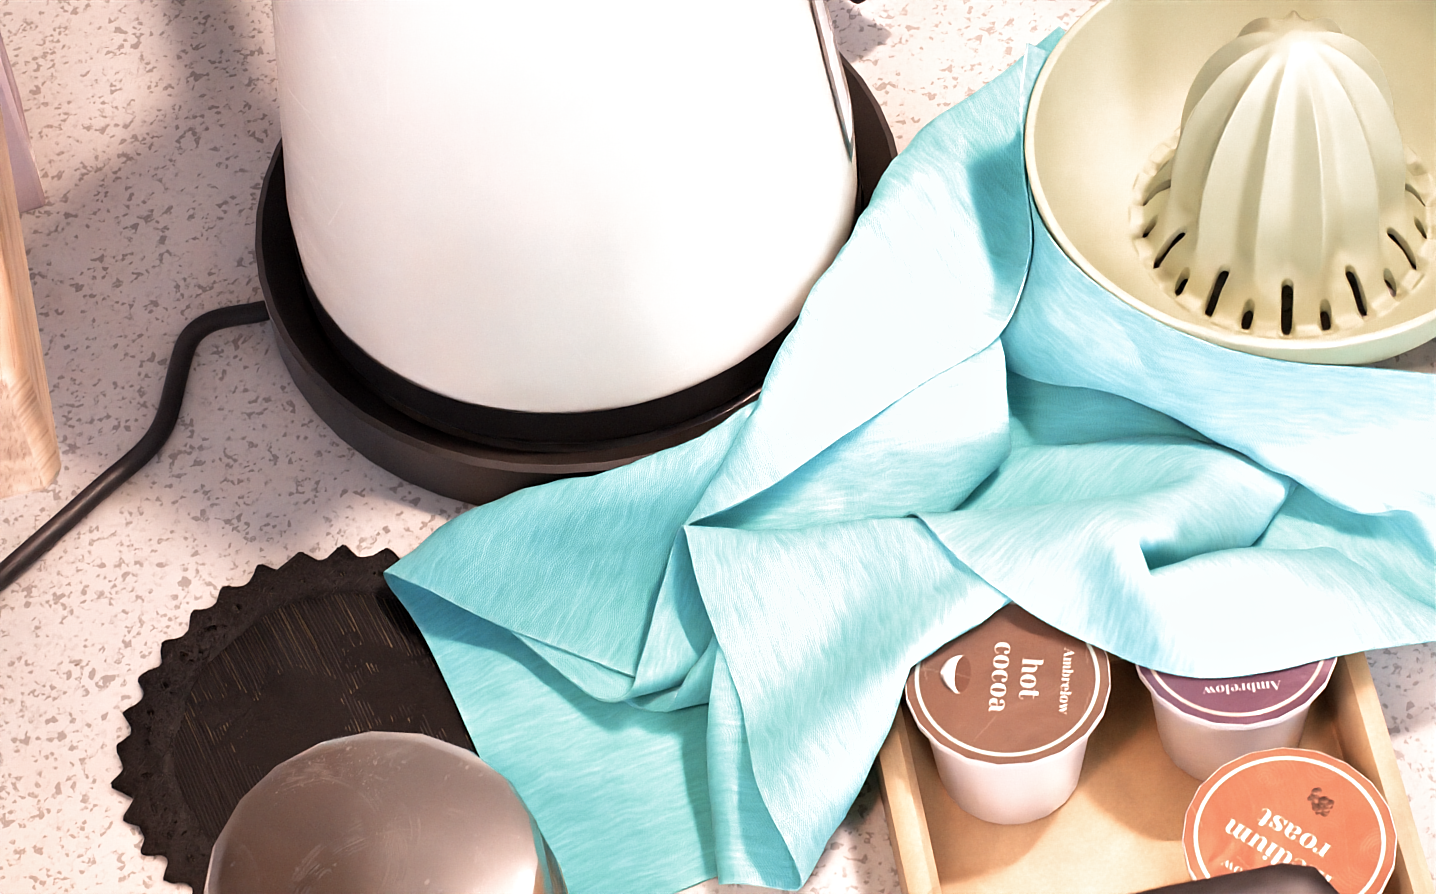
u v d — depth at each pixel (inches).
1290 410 42.48
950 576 40.68
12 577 43.71
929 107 46.68
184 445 44.73
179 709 42.70
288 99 41.98
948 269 43.92
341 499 44.17
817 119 42.40
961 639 40.29
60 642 43.38
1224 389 42.11
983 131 45.33
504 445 43.73
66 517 44.01
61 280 46.17
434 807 37.08
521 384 42.67
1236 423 42.50
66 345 45.64
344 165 41.37
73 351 45.58
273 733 42.47
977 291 43.81
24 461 23.75
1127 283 43.63
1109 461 42.91
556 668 42.25
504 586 42.57
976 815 40.97
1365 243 43.10
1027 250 43.75
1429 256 43.67
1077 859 40.77
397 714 42.49
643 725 42.20
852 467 42.83
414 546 43.74
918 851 39.82
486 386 42.83
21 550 43.78
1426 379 42.26
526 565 42.64
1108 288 42.09
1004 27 47.28
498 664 42.62
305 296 45.12
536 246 41.02
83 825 42.07
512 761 41.94
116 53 48.06
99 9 48.47
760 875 40.57
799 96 41.79
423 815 37.04
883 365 42.90
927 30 47.34
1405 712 41.68
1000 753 39.52
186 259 46.21
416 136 40.25
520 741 42.07
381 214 41.48
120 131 47.37
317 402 44.43
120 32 48.24
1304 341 41.51
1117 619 39.72
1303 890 27.33
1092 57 44.47
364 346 43.59
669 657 41.78
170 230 46.47
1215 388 42.11
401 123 40.21
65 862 41.83
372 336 43.22
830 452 42.88
